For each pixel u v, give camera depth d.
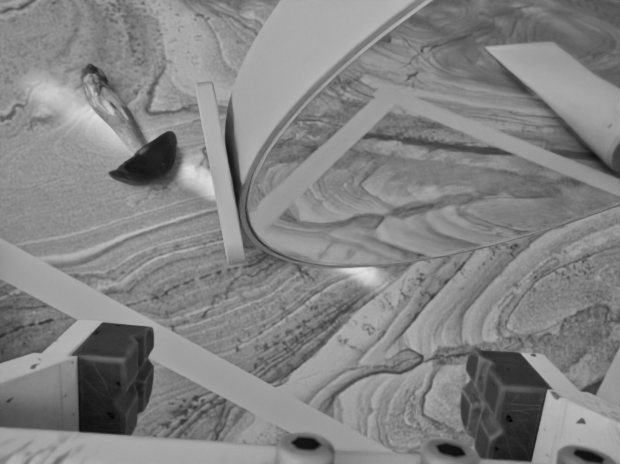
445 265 0.275
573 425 0.085
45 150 0.243
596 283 0.290
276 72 0.098
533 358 0.101
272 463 0.051
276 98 0.098
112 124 0.229
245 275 0.257
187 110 0.254
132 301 0.248
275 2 0.262
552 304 0.285
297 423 0.260
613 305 0.291
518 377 0.093
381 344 0.268
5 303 0.239
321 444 0.050
